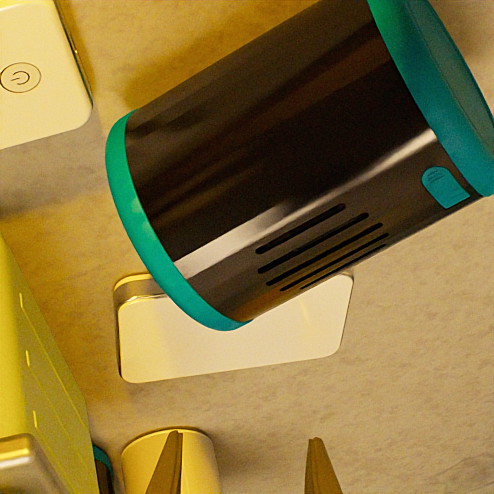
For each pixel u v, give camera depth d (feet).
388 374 2.035
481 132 1.250
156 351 1.758
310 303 1.739
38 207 1.538
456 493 2.477
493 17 1.432
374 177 1.214
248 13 1.355
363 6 1.215
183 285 1.287
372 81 1.189
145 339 1.729
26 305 1.513
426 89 1.172
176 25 1.348
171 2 1.320
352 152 1.206
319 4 1.274
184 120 1.277
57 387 1.604
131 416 1.979
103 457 2.017
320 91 1.208
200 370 1.820
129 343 1.729
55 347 1.667
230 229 1.255
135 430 2.016
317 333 1.804
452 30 1.436
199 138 1.258
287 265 1.281
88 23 1.319
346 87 1.198
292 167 1.222
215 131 1.251
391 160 1.205
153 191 1.271
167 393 1.944
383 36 1.187
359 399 2.081
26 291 1.549
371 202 1.232
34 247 1.598
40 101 1.331
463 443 2.299
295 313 1.752
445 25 1.428
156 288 1.666
